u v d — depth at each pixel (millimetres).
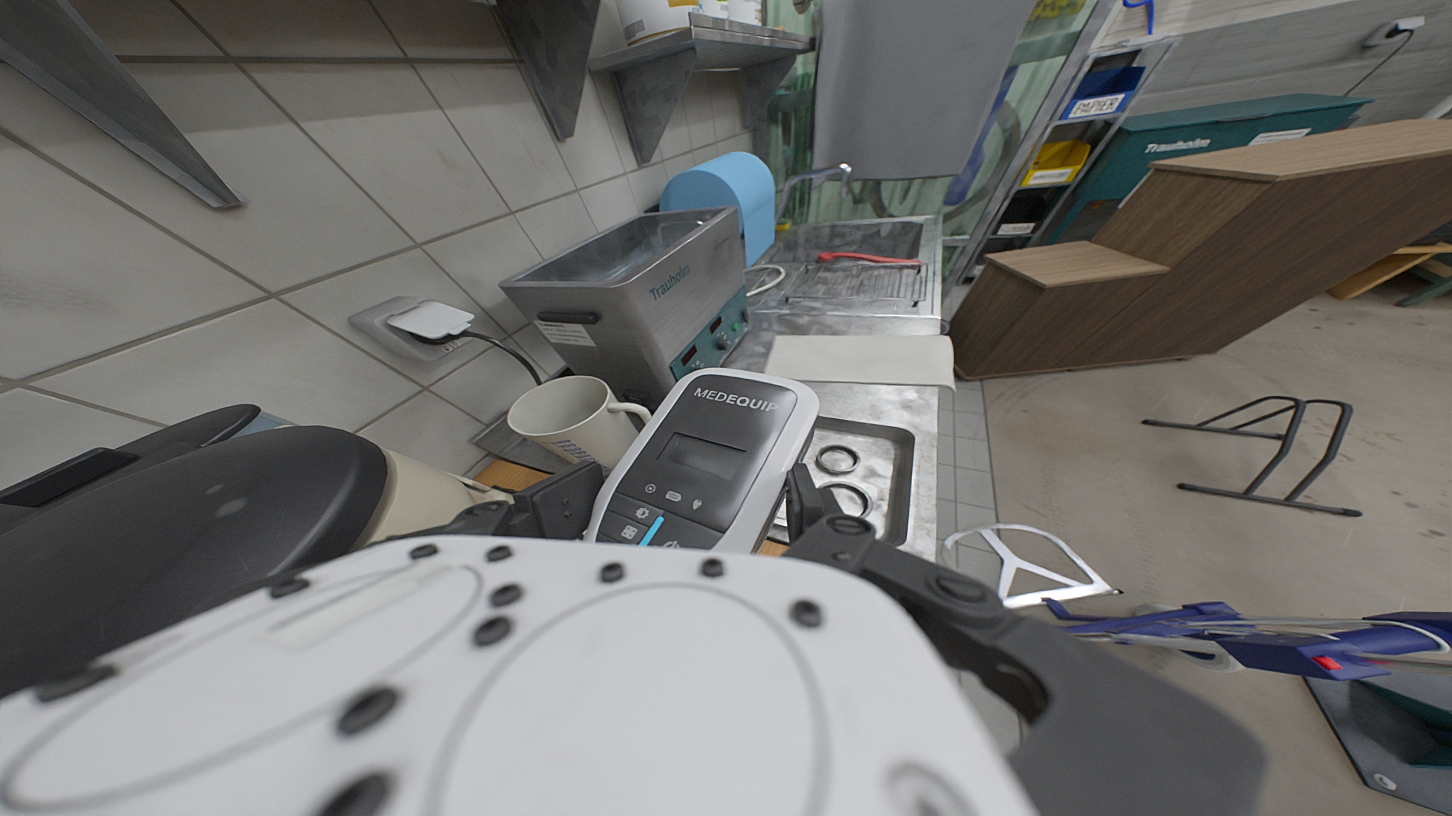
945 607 51
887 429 386
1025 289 1143
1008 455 1241
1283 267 1017
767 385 123
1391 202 851
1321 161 813
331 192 284
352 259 307
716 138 793
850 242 1101
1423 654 726
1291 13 1237
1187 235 967
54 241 195
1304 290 1097
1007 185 884
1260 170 831
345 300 310
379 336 317
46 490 151
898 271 748
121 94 174
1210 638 690
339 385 323
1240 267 1014
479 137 368
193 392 251
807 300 713
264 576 91
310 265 285
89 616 80
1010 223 1835
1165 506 1027
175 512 104
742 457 111
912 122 800
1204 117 1293
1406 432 1076
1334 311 1520
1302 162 827
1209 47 1349
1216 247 953
